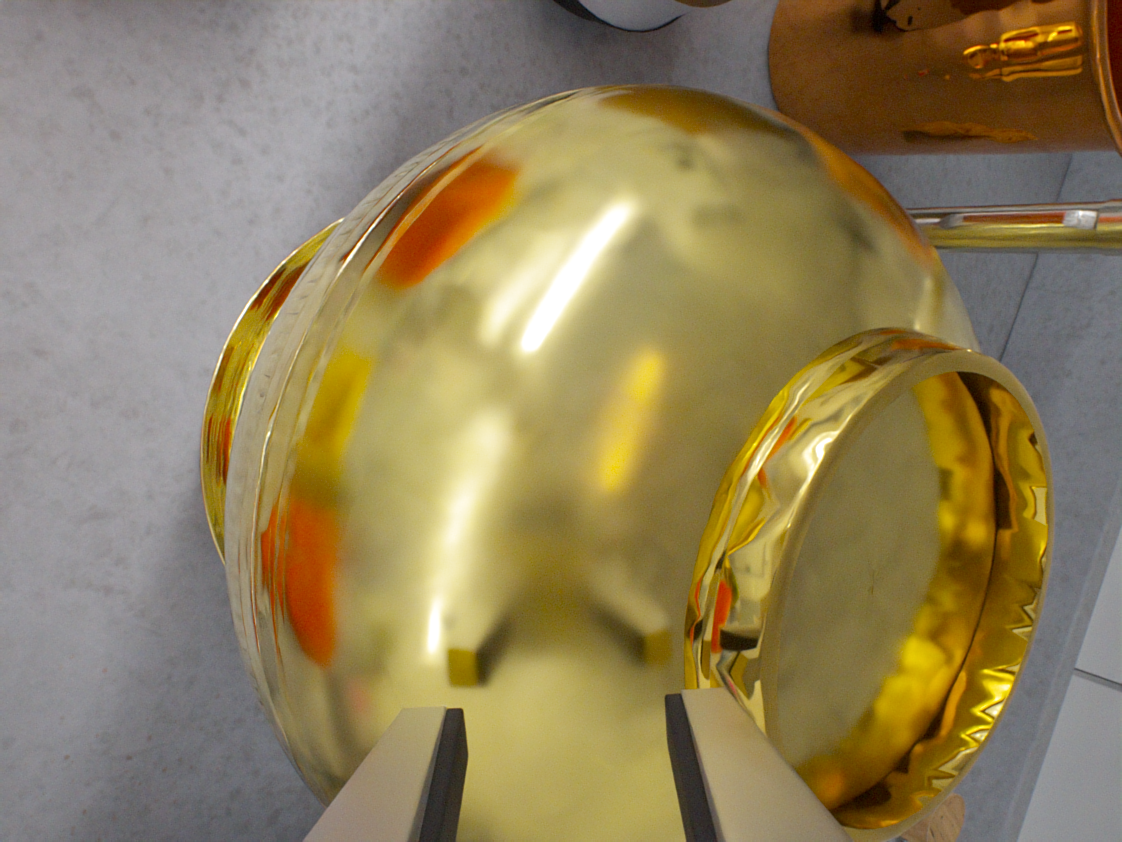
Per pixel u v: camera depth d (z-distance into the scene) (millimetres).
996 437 147
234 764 213
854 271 129
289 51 195
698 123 133
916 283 139
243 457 132
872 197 143
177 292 189
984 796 335
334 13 199
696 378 114
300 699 125
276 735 139
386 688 116
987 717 146
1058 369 369
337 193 206
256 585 127
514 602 111
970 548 150
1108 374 354
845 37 254
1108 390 352
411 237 123
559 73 236
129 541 191
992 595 155
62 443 181
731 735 94
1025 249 178
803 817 78
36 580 182
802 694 129
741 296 119
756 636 107
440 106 217
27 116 169
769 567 107
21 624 181
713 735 94
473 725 115
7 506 177
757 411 115
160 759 202
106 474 186
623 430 112
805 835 76
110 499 188
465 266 117
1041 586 147
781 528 107
